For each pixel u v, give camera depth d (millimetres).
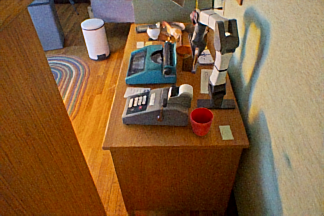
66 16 4299
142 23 2241
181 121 1227
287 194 851
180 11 2169
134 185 1434
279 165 910
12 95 210
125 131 1249
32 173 238
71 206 327
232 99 1386
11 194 206
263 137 1062
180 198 1524
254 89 1164
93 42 3051
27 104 232
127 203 1569
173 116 1209
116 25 3964
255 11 1130
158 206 1591
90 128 2325
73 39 3658
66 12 4432
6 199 200
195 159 1273
